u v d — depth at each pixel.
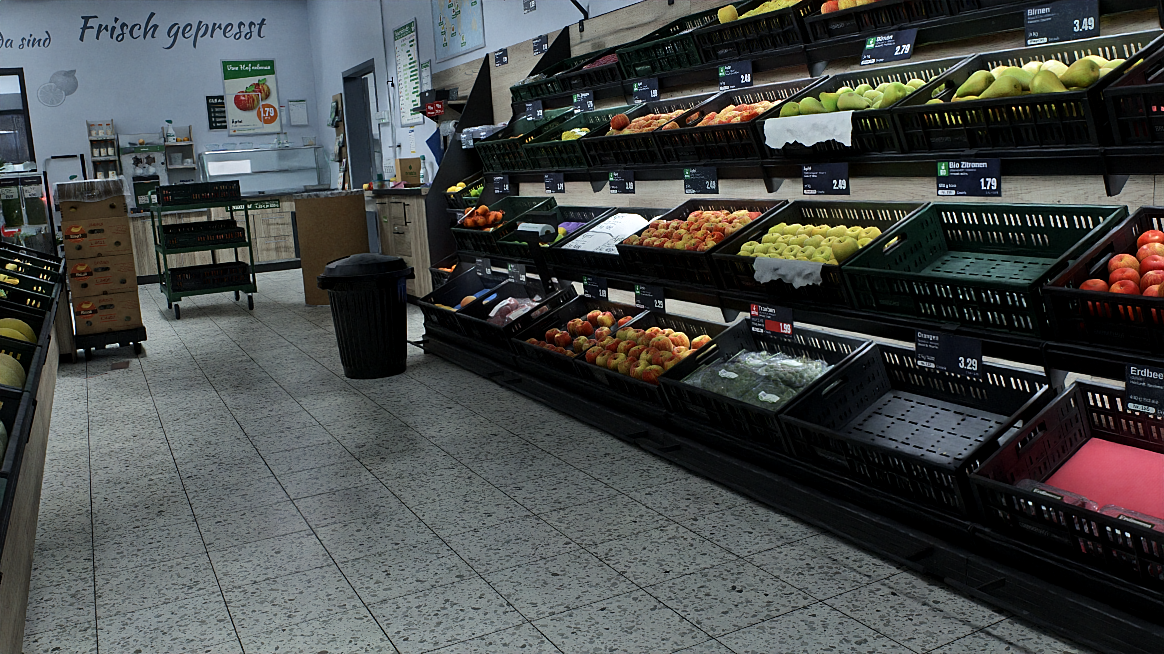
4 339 2.311
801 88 3.485
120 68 10.504
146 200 10.526
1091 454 2.148
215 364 5.485
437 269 6.436
